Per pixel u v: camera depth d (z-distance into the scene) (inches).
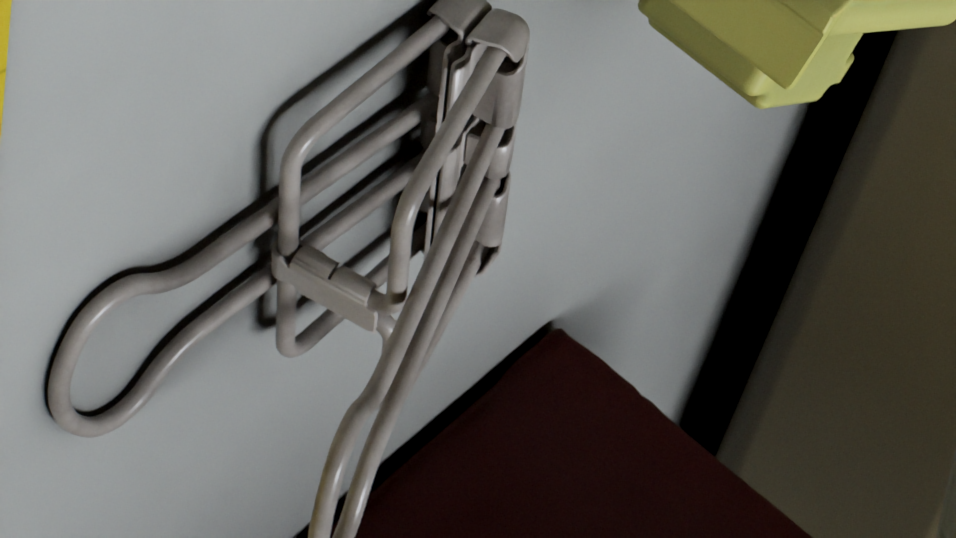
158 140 7.60
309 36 7.95
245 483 9.56
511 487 10.53
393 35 8.39
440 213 8.89
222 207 8.16
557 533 10.45
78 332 7.79
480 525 10.40
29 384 7.85
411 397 10.35
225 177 8.06
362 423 7.72
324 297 8.36
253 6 7.58
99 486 8.63
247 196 8.25
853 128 12.88
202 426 8.98
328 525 7.70
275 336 8.74
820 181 12.97
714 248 12.27
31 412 7.96
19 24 6.70
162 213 7.88
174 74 7.45
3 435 7.91
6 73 6.78
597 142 10.32
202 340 8.59
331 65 8.17
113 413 8.29
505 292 10.49
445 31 8.36
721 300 12.83
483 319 10.47
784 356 12.63
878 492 12.60
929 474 12.36
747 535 10.60
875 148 11.78
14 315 7.54
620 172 10.71
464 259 8.71
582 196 10.53
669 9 8.97
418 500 10.41
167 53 7.36
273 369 9.17
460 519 10.40
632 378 12.45
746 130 11.64
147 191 7.73
